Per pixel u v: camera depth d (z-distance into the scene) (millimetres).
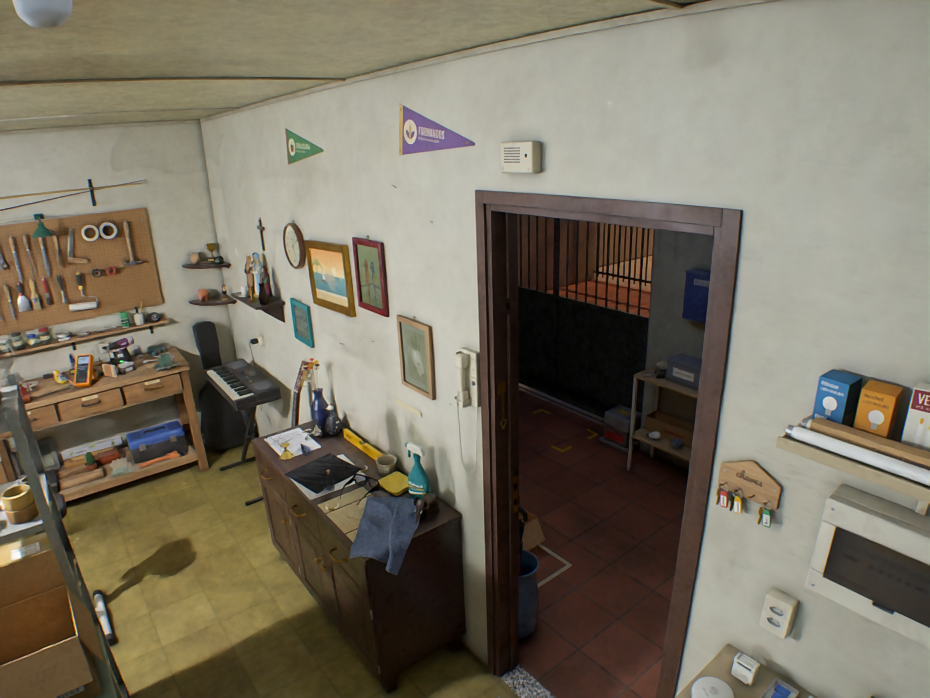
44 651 1499
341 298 2908
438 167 2056
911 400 989
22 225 3669
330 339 3174
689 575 1568
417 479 2543
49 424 3635
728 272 1285
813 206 1113
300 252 3148
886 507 1093
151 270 4273
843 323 1119
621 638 2773
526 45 1601
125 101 2610
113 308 4167
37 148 3630
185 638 2824
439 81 1939
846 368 1134
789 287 1192
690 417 4077
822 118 1057
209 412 4579
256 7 1126
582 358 5014
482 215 1913
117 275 4131
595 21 1398
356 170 2523
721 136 1230
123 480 4050
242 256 4104
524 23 1415
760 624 1386
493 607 2462
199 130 4257
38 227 3557
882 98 966
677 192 1350
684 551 1565
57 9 559
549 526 3657
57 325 3971
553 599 3052
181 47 1468
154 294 4328
